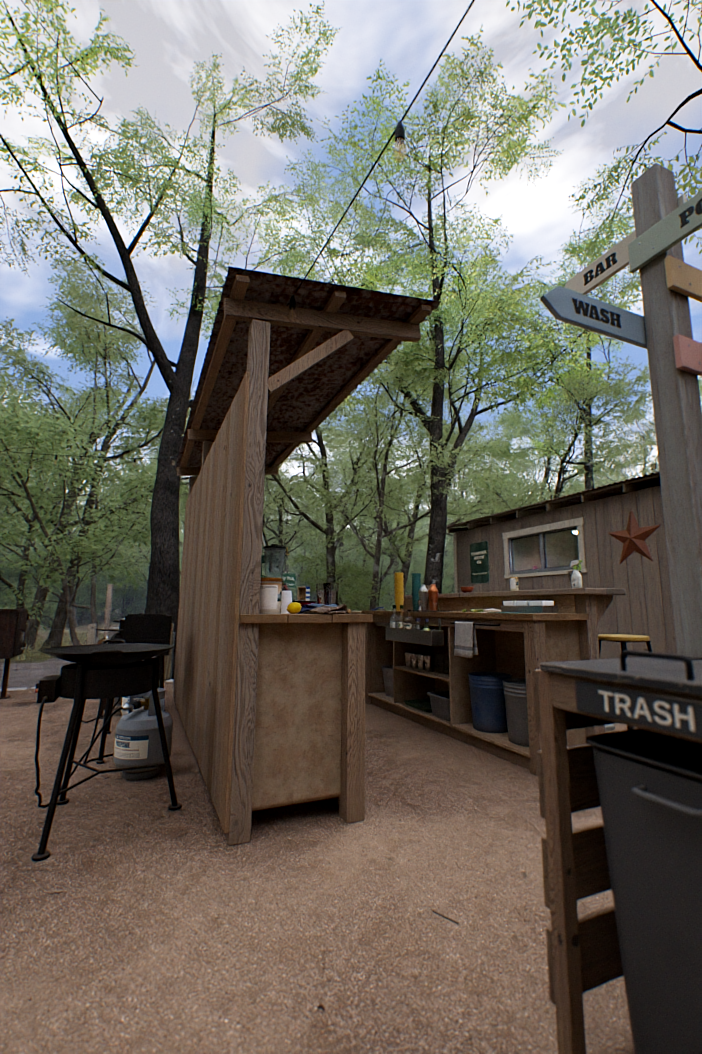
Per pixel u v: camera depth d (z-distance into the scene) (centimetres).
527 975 126.4
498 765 295.0
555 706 107.3
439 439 857.3
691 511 132.1
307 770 217.7
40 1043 106.1
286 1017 113.1
